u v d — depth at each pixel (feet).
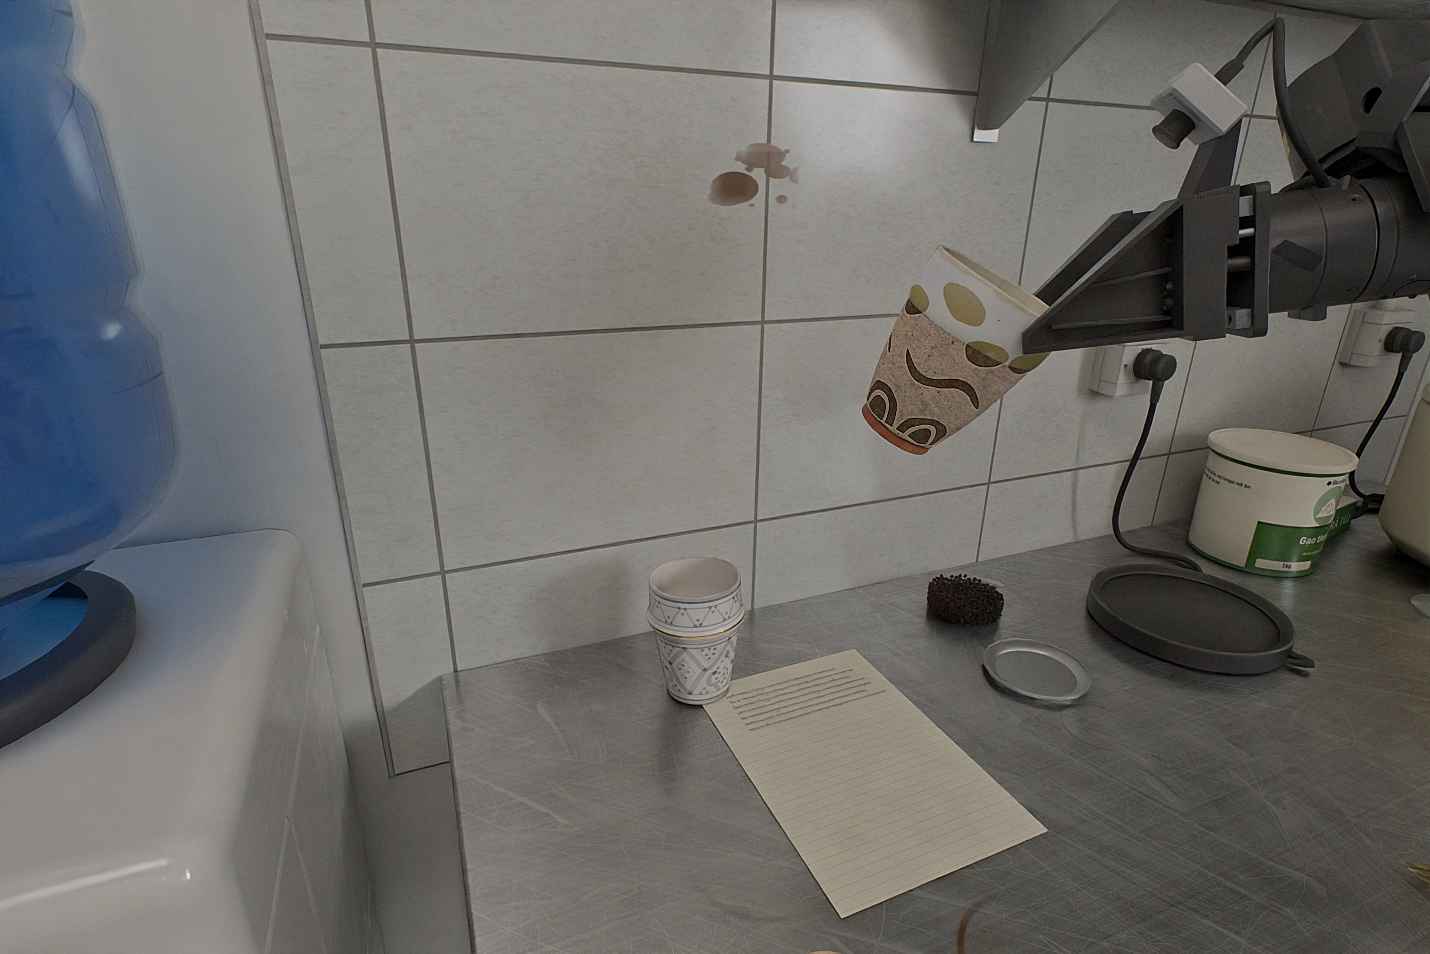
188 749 1.048
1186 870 1.577
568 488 2.155
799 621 2.487
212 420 1.756
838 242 2.229
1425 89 1.129
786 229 2.150
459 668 2.211
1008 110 2.182
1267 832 1.676
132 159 1.543
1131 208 2.631
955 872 1.565
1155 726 2.011
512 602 2.206
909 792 1.771
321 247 1.718
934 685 2.168
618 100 1.861
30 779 0.991
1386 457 3.871
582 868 1.563
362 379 1.845
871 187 2.211
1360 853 1.625
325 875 1.532
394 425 1.911
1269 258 1.149
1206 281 1.154
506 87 1.756
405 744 2.225
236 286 1.686
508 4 1.702
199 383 1.721
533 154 1.826
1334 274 1.197
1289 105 1.166
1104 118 2.456
